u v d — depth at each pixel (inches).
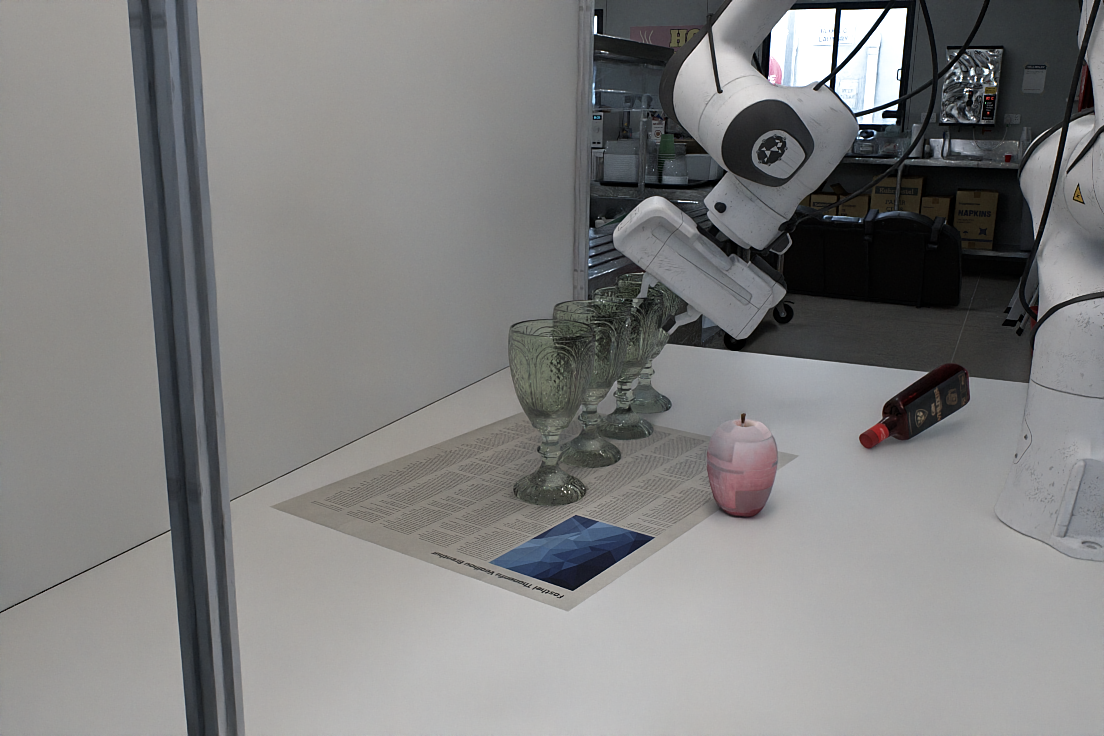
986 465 45.49
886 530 38.19
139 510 35.75
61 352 32.00
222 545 18.62
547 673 28.13
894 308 261.95
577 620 31.08
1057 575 34.65
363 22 44.46
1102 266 36.82
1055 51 305.06
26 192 30.22
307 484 41.93
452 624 30.73
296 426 43.38
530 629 30.50
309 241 42.75
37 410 31.44
